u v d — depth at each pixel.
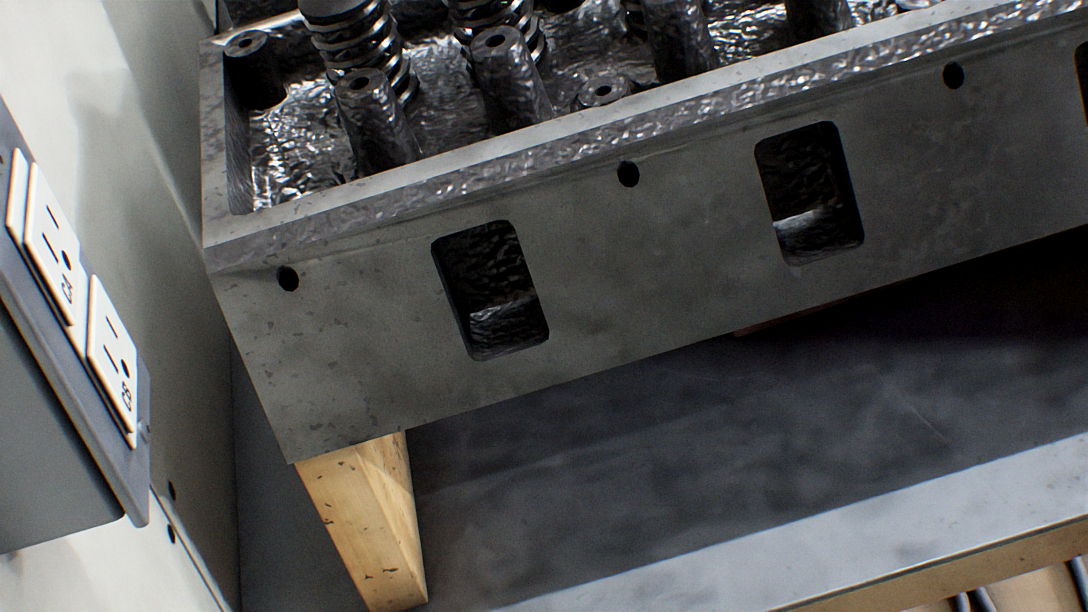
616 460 0.797
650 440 0.800
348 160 0.735
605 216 0.672
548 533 0.778
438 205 0.666
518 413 0.831
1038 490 0.729
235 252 0.672
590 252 0.678
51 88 0.753
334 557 0.798
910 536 0.730
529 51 0.710
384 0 0.732
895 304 0.819
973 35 0.655
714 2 0.747
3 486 0.532
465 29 0.744
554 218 0.671
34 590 0.576
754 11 0.736
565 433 0.815
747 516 0.758
